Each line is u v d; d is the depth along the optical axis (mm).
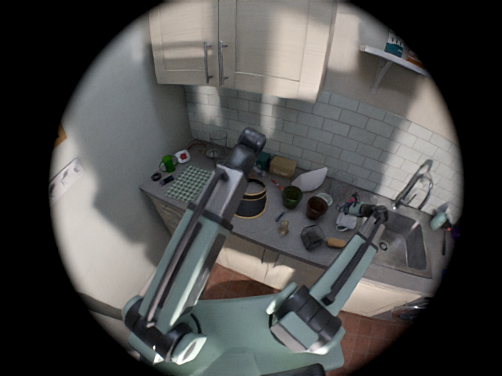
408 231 1005
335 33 625
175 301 296
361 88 749
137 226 1133
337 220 932
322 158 1100
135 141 930
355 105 811
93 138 668
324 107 889
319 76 537
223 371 134
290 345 311
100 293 860
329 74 772
